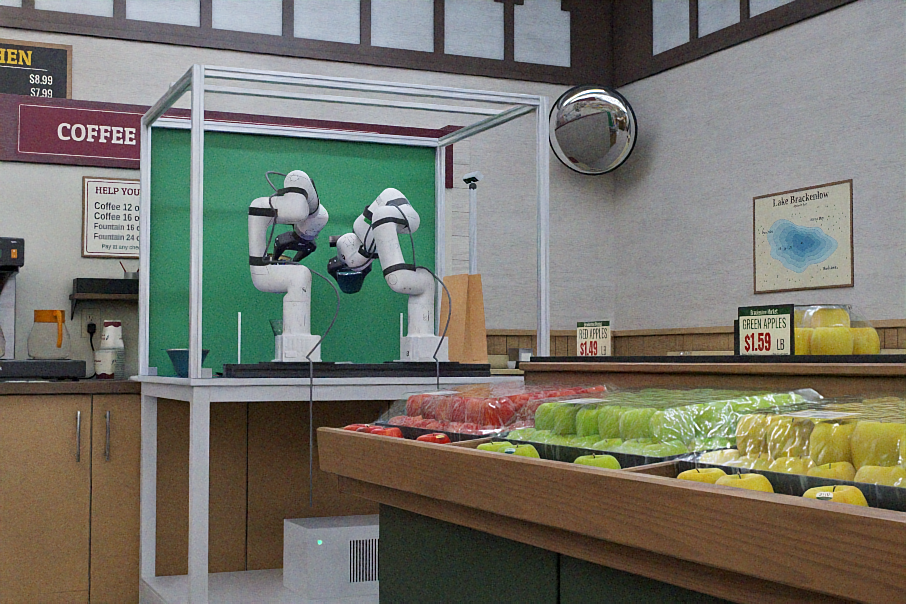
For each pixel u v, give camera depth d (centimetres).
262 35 780.2
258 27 781.2
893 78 640.9
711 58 781.4
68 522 427.6
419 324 384.9
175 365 407.3
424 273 385.7
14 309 467.3
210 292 442.0
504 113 422.4
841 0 671.7
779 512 139.3
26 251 493.3
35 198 495.5
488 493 206.2
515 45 854.6
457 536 242.6
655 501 161.6
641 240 848.9
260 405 456.5
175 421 443.8
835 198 677.2
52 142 497.5
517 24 855.9
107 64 742.8
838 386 207.9
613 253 879.8
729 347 758.3
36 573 422.7
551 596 208.8
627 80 862.2
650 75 840.9
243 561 451.6
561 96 827.3
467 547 238.4
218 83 769.6
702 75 789.6
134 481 437.1
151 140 436.2
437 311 472.5
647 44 843.1
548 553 210.0
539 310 397.4
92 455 431.7
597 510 175.0
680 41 811.6
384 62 811.4
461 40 838.1
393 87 379.9
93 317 501.9
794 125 709.4
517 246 849.2
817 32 693.5
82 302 501.2
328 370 369.5
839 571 131.3
